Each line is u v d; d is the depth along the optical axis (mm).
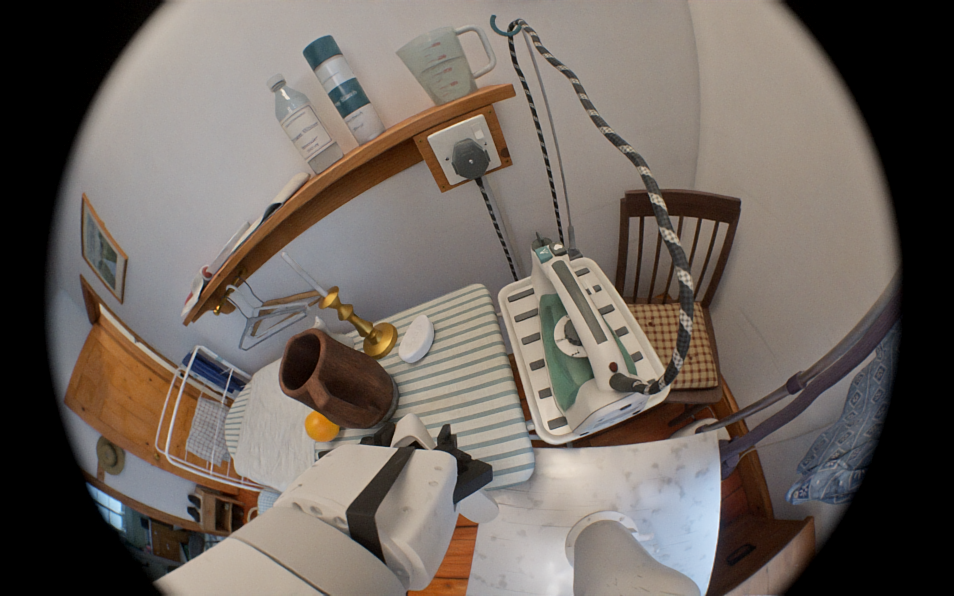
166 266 429
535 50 317
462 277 739
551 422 300
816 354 199
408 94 362
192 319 451
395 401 379
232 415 551
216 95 212
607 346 197
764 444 369
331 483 98
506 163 349
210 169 323
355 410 268
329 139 322
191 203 352
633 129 448
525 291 457
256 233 338
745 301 490
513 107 409
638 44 278
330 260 609
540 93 388
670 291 962
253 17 125
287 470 356
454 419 340
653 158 507
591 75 354
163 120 159
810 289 218
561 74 356
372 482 96
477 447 302
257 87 250
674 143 468
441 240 632
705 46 209
